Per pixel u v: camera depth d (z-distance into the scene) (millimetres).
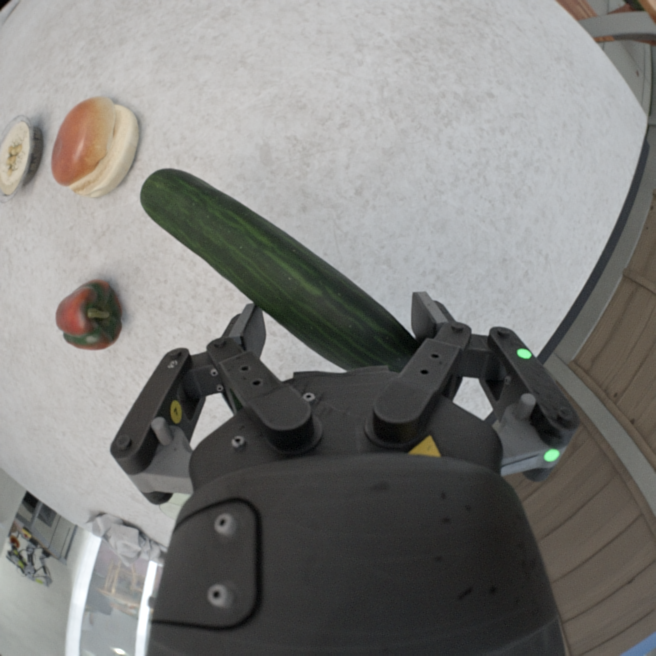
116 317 284
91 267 275
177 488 73
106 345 265
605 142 226
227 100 214
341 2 163
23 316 287
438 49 194
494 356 108
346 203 274
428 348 95
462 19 168
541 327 356
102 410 375
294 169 255
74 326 230
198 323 321
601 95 188
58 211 234
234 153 242
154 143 224
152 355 336
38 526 1553
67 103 168
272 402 74
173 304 308
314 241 290
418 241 295
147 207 142
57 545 1574
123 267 281
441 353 92
